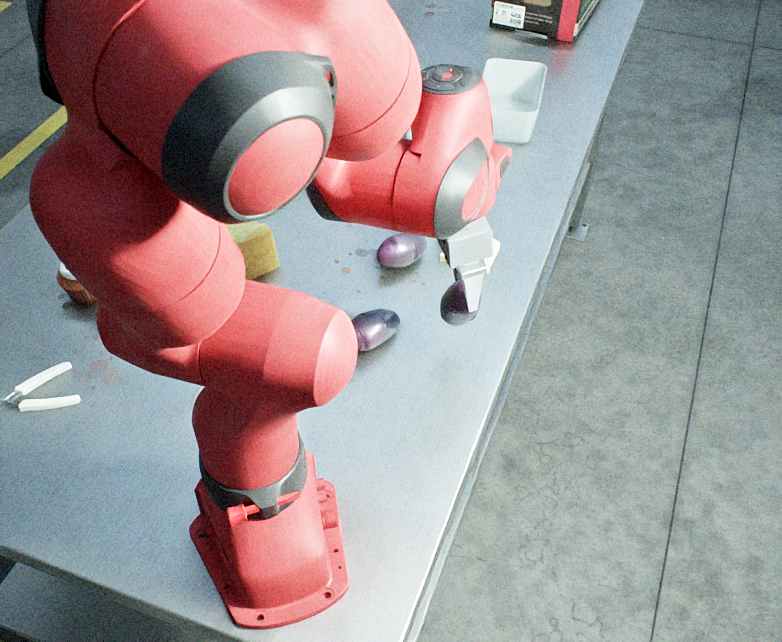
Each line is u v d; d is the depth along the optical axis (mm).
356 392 1163
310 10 501
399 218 831
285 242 1384
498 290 1298
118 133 478
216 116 427
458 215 819
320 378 726
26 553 1002
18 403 1147
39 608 1580
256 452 845
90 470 1082
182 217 540
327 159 790
